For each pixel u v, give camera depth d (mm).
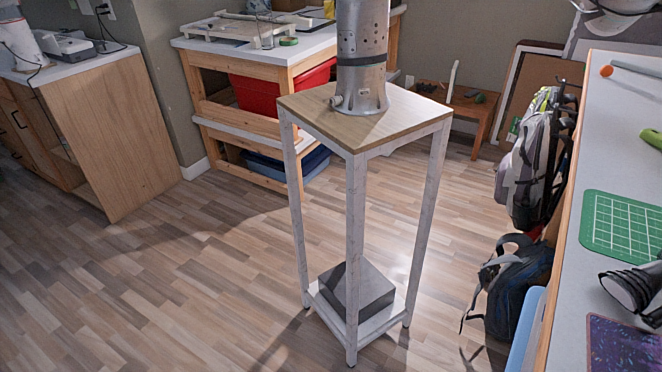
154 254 1933
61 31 2140
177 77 2149
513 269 1281
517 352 1020
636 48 1984
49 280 1811
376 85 878
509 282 1311
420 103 949
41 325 1601
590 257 528
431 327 1529
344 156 820
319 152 2423
